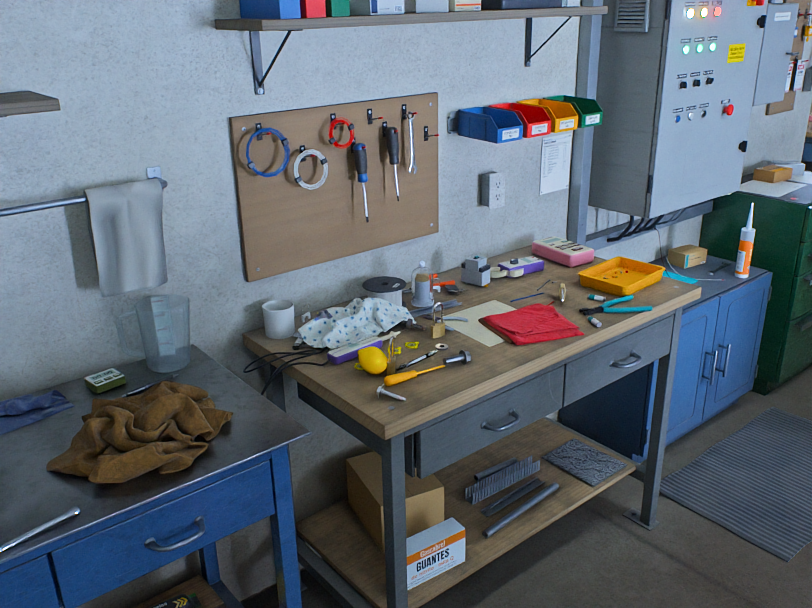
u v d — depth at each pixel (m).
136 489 1.336
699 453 2.949
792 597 2.242
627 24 2.464
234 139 1.819
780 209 3.078
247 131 1.834
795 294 3.124
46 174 1.591
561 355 1.886
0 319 1.614
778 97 3.262
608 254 2.981
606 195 2.711
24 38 1.495
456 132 2.267
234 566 2.217
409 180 2.203
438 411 1.650
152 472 1.384
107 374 1.704
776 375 3.276
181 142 1.756
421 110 2.158
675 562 2.390
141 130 1.690
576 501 2.341
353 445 2.387
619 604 2.231
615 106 2.588
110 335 1.779
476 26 2.223
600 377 2.089
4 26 1.467
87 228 1.676
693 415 2.951
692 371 2.841
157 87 1.686
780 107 3.495
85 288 1.710
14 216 1.574
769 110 3.438
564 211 2.729
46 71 1.536
